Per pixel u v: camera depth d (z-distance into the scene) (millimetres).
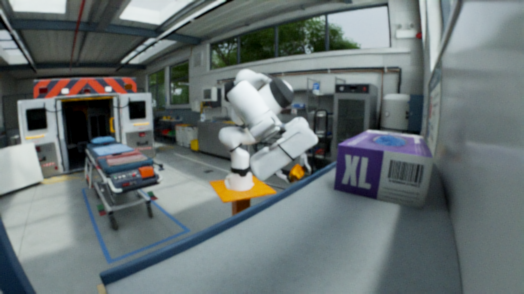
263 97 647
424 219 186
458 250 126
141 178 1761
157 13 4312
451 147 247
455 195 183
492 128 102
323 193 275
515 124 69
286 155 576
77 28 3149
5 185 2281
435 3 986
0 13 1668
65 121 6161
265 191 1298
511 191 66
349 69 3307
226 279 131
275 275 135
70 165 4330
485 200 98
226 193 1264
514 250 52
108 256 1587
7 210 1927
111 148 2430
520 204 56
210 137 5307
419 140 315
